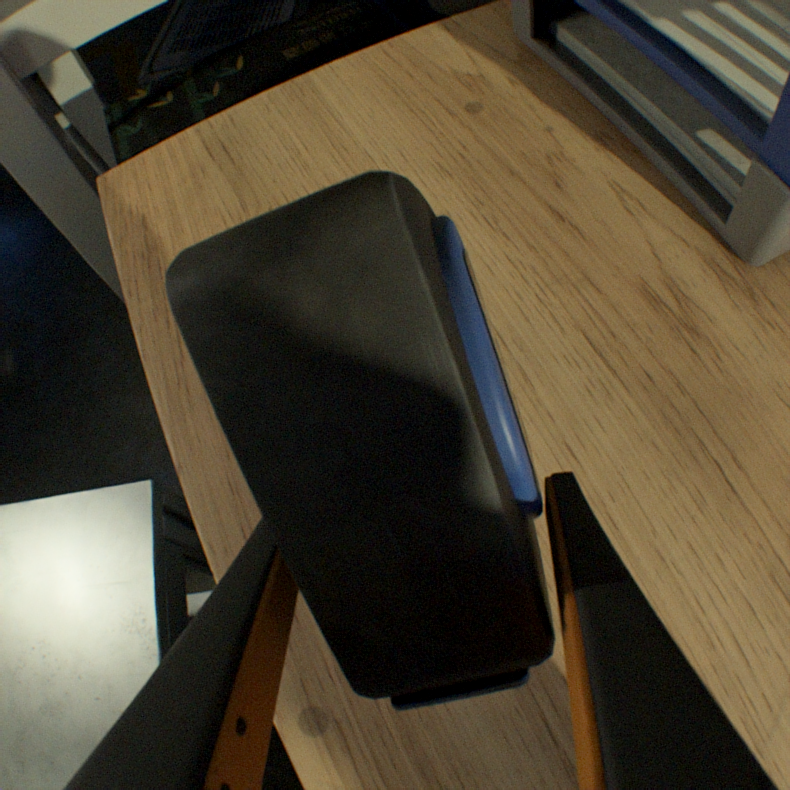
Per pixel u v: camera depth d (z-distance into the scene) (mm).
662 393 281
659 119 337
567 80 374
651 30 293
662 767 54
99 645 379
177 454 300
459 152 356
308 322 69
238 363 72
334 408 72
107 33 1836
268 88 603
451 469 73
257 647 78
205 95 611
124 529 411
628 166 338
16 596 399
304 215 67
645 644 68
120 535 409
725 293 297
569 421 281
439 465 73
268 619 83
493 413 79
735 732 55
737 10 296
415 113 375
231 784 64
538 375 292
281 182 365
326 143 374
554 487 97
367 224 65
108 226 373
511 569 77
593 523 88
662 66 279
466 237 330
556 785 219
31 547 414
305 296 69
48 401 1227
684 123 325
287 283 68
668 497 261
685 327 292
